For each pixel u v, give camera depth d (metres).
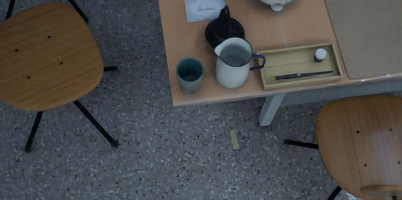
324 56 1.296
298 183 1.970
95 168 1.956
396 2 1.424
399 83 1.877
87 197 1.908
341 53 1.347
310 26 1.381
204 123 2.055
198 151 2.005
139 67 2.146
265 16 1.388
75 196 1.908
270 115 1.921
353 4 1.414
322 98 1.839
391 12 1.409
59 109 2.050
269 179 1.971
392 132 1.587
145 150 1.996
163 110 2.070
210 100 1.276
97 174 1.947
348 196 1.959
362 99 1.636
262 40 1.356
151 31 2.222
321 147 1.553
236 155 2.005
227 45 1.224
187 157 1.992
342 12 1.402
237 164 1.990
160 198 1.920
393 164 1.544
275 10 1.391
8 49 1.589
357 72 1.325
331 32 1.377
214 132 2.041
